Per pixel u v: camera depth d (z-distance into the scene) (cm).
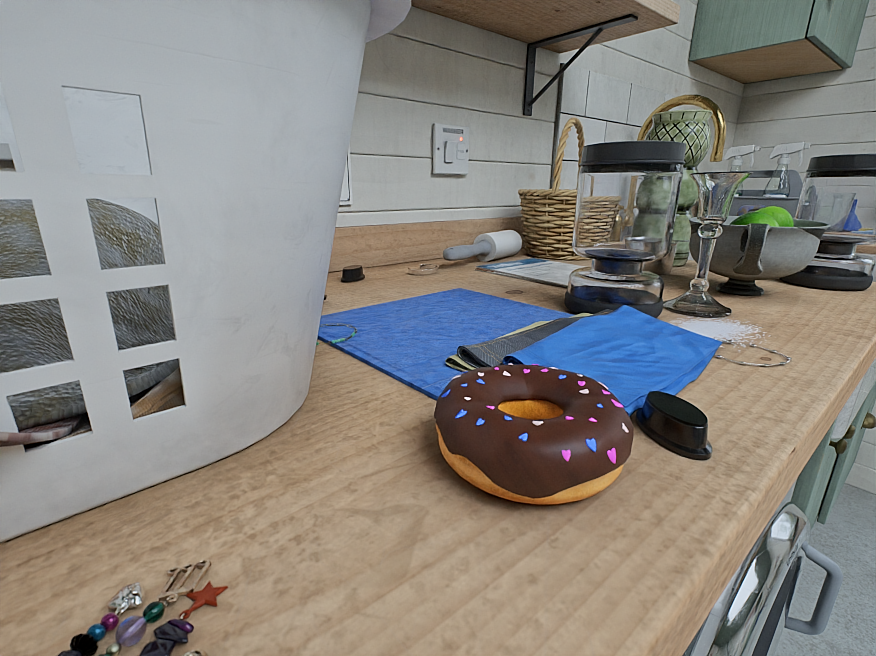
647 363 33.1
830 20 117.6
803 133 155.8
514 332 39.5
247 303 20.2
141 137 39.8
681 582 15.9
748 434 25.5
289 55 17.5
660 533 18.2
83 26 13.4
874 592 121.6
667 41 124.6
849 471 153.3
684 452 23.2
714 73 148.0
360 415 27.3
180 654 13.4
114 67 14.2
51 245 14.8
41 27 12.8
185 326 18.7
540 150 100.9
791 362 36.0
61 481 17.8
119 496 19.7
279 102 17.9
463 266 77.9
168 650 13.1
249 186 18.3
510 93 90.8
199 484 20.9
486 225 92.1
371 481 21.2
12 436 15.1
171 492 20.4
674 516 19.1
